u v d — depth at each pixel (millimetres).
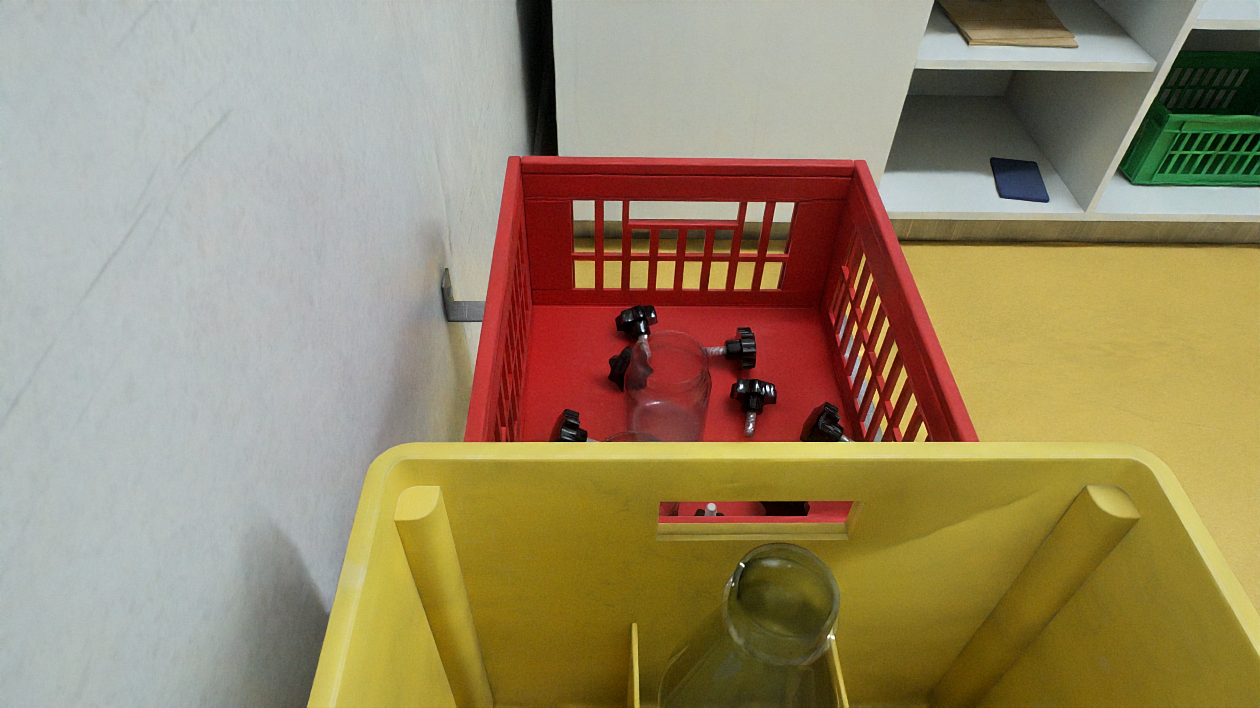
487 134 1031
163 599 276
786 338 749
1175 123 1642
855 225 669
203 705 304
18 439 207
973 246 1783
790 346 742
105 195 243
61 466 223
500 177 1162
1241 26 1410
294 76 390
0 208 200
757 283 759
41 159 215
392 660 326
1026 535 376
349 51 473
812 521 427
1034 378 1507
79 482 231
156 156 270
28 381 210
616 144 1519
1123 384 1501
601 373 713
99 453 240
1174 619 317
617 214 1634
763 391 661
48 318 218
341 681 264
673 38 1373
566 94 1444
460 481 337
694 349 737
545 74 1943
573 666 472
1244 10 1429
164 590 276
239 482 333
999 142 1863
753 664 475
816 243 726
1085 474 342
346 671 267
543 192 683
